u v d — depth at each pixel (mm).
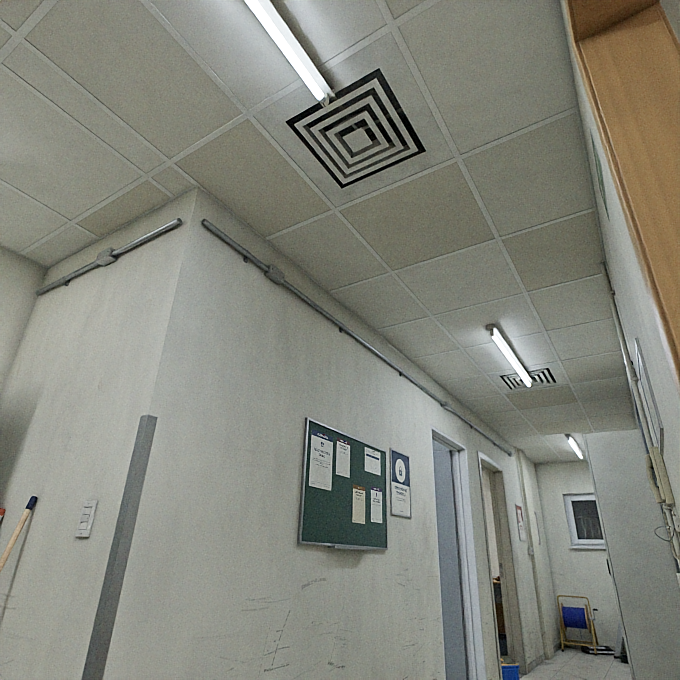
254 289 2308
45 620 1513
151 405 1662
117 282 2191
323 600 2256
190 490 1728
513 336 3418
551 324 3229
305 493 2293
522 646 4915
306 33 1487
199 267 2014
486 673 3881
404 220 2291
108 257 2267
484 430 5449
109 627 1376
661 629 3232
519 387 4383
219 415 1931
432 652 3123
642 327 1299
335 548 2406
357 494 2706
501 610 6479
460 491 4534
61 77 1654
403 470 3321
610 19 1037
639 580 3398
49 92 1711
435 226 2324
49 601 1540
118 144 1919
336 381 2798
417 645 2966
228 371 2031
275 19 1415
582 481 7208
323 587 2277
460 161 1938
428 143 1864
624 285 1605
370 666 2476
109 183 2126
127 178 2093
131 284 2104
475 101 1687
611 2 1005
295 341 2518
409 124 2022
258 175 2051
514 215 2232
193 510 1721
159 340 1791
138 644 1441
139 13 1449
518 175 2001
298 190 2127
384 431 3208
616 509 3639
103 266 2351
